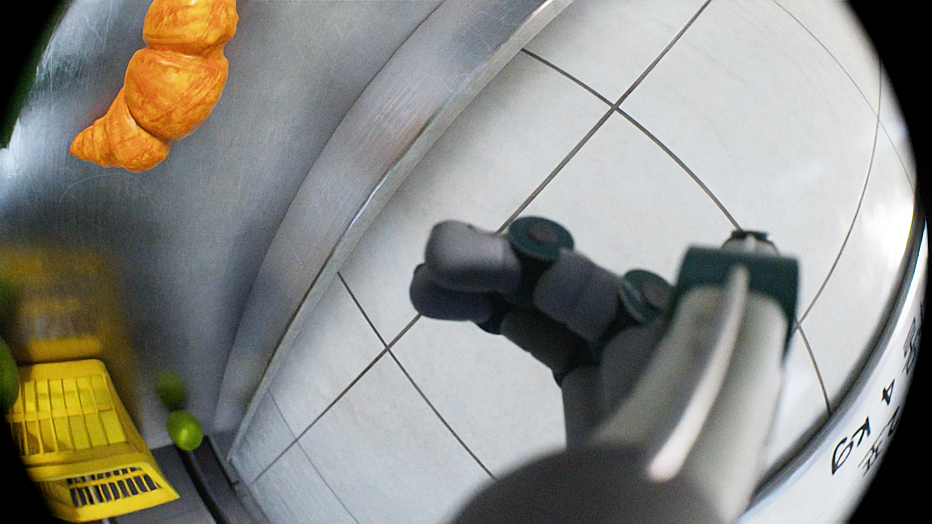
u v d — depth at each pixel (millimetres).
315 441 297
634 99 150
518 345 71
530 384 184
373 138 196
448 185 213
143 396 226
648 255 151
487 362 199
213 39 75
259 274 271
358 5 140
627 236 158
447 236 57
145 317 180
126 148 72
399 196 233
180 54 68
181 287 202
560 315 54
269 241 257
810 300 88
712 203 130
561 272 52
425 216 222
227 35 82
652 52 139
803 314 91
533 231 57
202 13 60
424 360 222
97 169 80
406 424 231
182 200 155
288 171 216
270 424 355
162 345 218
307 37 139
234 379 327
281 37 126
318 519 322
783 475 70
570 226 174
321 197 220
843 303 67
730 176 122
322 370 281
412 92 181
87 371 114
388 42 180
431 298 69
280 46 131
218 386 362
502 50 156
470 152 205
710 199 131
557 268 52
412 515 231
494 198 197
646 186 151
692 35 120
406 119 183
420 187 224
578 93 168
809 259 90
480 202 202
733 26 98
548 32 174
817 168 80
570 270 51
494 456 194
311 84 170
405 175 201
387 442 242
